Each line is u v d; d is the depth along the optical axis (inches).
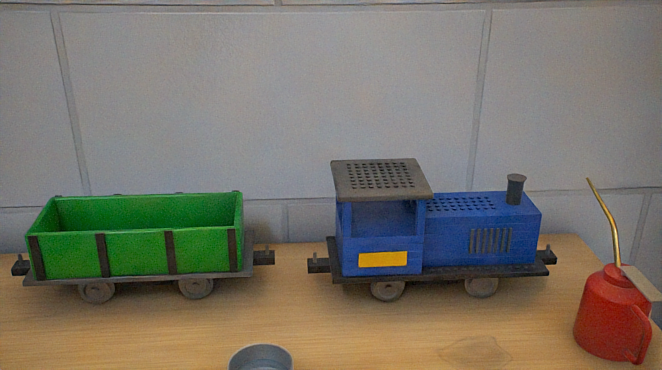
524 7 28.54
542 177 32.18
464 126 30.68
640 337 24.34
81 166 29.99
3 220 30.83
